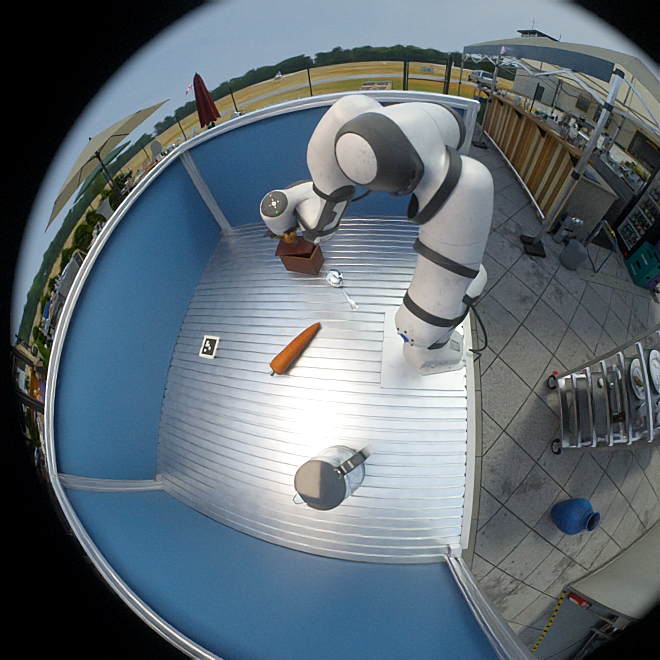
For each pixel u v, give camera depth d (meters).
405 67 3.238
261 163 0.754
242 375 0.762
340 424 0.708
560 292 1.916
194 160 0.629
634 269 2.025
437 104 0.221
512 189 2.614
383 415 0.722
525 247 2.077
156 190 0.507
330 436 0.703
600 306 1.874
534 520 1.141
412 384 0.753
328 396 0.743
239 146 0.644
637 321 1.819
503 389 1.561
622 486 1.115
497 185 2.623
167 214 0.622
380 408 0.731
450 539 0.549
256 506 0.575
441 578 0.415
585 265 2.098
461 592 0.329
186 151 0.555
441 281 0.367
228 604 0.155
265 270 0.952
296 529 0.554
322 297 0.892
